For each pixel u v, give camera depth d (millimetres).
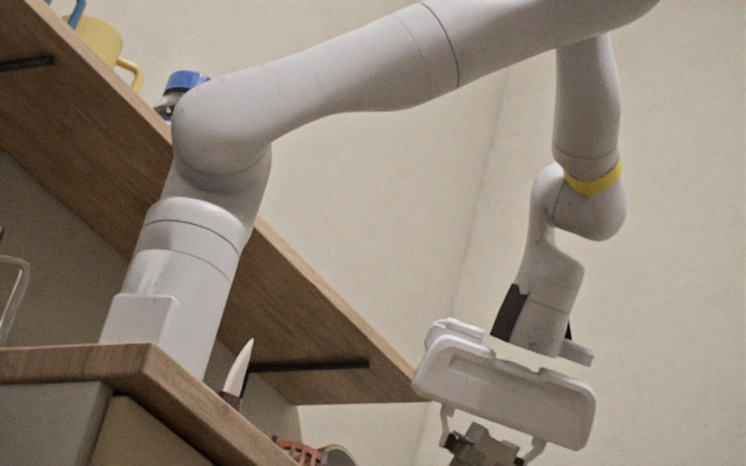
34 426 1558
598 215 2118
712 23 3139
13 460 1548
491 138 3235
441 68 1858
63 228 2323
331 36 2848
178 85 2348
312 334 2482
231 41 2638
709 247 2904
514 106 3252
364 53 1841
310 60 1838
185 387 1566
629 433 2796
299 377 2605
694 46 3131
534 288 2139
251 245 2309
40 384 1580
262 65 1839
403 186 2987
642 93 3131
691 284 2884
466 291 3086
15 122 2181
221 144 1790
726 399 2749
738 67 3063
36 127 2180
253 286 2402
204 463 1622
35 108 2144
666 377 2817
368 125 2915
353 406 2824
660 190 3007
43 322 2282
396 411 2922
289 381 2624
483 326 3032
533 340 2135
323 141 2809
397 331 2941
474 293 3076
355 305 2849
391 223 2950
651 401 2808
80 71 2056
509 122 3238
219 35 2616
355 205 2869
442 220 3079
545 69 3263
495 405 2156
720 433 2724
